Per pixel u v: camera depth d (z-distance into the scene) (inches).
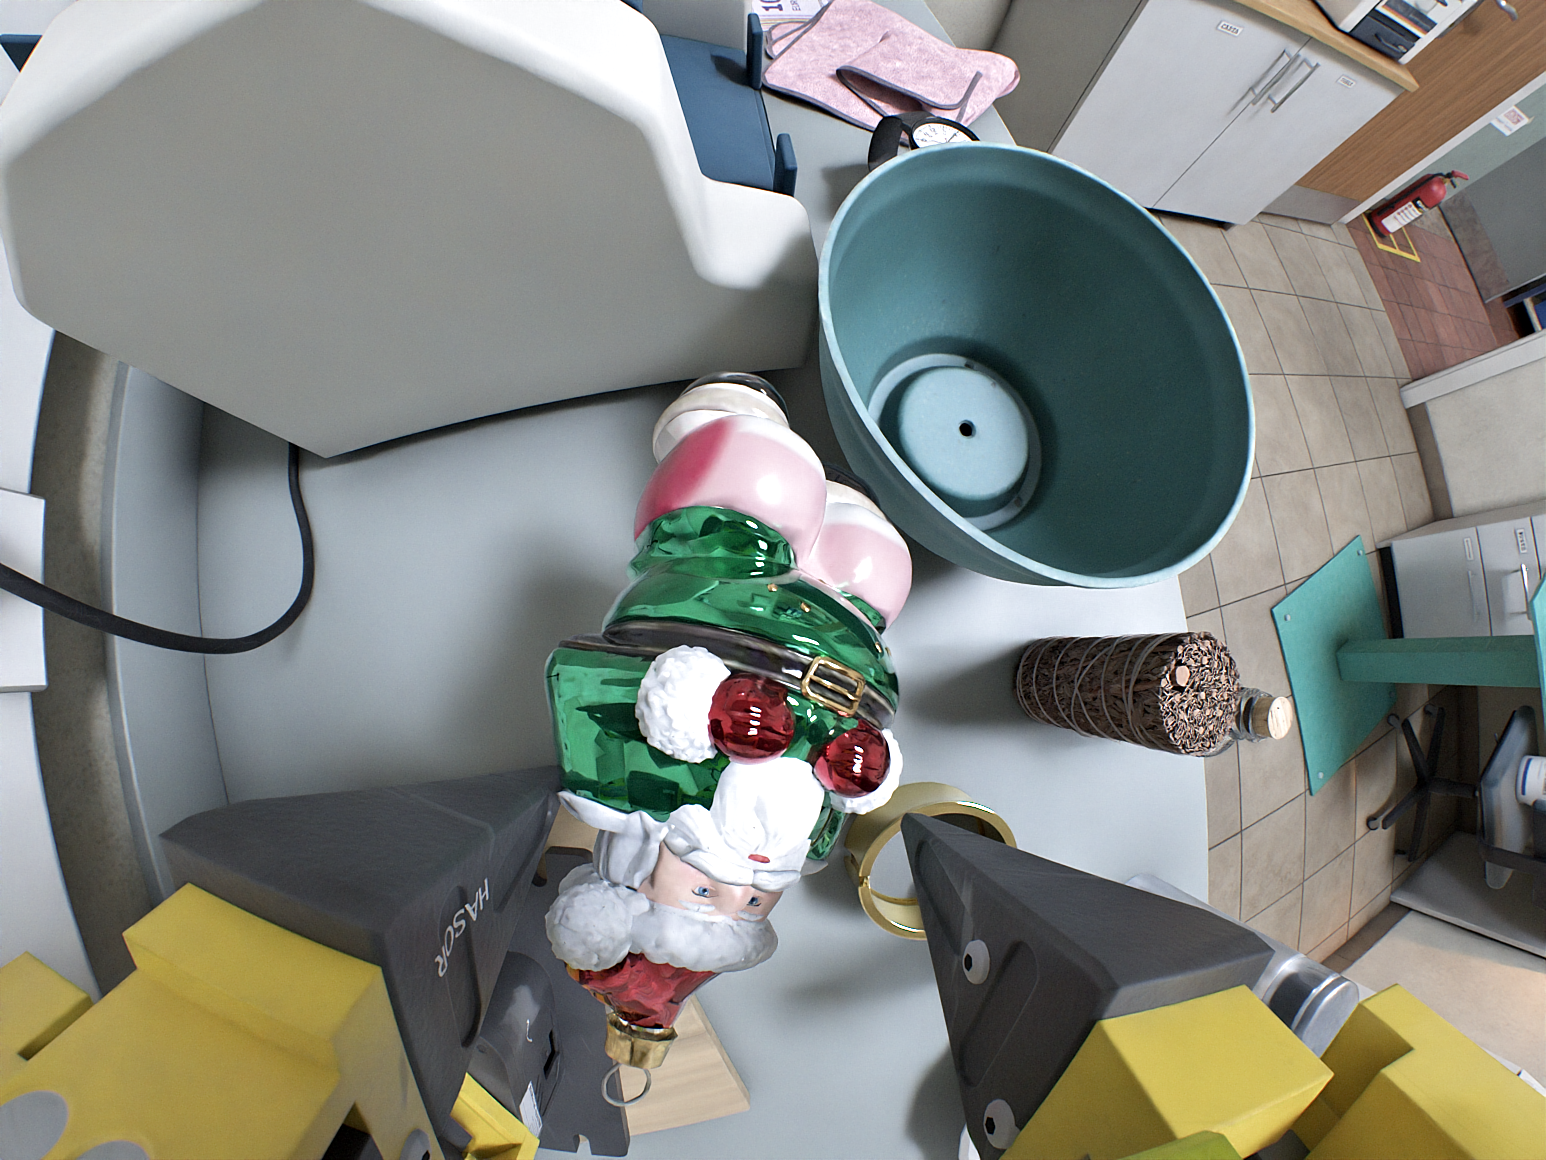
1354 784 47.76
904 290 8.22
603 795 3.04
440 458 9.15
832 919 9.00
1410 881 46.96
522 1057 6.12
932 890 3.10
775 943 3.29
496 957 2.24
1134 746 9.55
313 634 8.76
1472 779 46.98
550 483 9.24
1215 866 45.75
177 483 8.06
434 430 9.18
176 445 8.00
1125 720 6.28
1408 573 45.23
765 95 10.15
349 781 8.62
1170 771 9.57
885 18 9.79
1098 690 6.80
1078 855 9.34
